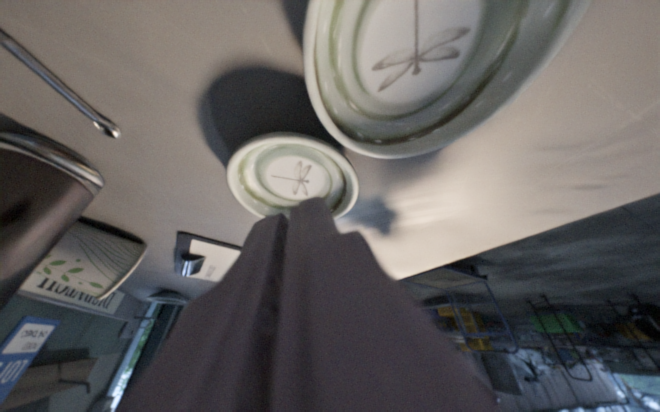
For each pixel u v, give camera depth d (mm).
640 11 77
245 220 222
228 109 117
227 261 324
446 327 5783
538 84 100
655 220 1625
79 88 110
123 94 112
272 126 125
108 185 181
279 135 105
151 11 83
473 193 169
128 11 84
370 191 172
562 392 9104
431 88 96
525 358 7137
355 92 97
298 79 102
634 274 2641
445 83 93
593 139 123
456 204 182
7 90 113
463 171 149
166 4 81
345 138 104
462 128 98
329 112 95
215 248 281
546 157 136
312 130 126
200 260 308
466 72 89
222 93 110
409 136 110
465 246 253
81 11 84
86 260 218
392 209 193
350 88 96
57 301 363
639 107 107
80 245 217
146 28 88
